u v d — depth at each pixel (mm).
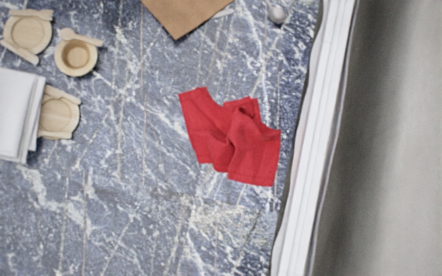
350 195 1357
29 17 1620
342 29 1011
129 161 1573
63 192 1561
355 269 1179
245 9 1634
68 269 1533
